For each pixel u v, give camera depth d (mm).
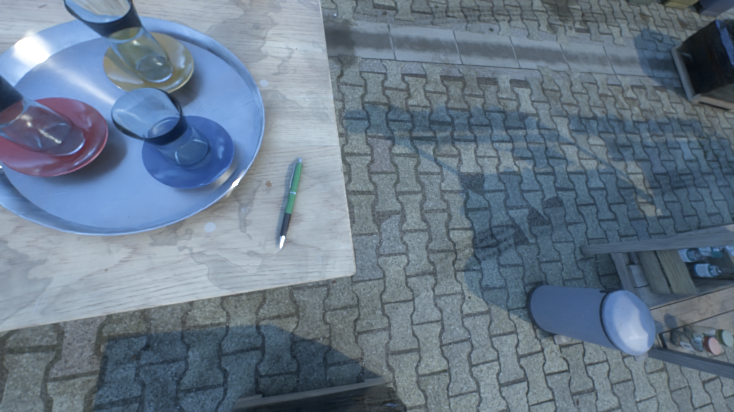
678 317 1156
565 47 1822
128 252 272
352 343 1002
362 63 1375
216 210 302
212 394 863
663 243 1044
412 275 1132
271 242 307
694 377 1334
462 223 1255
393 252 1137
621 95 1822
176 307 901
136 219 278
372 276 1088
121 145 293
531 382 1127
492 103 1512
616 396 1207
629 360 1271
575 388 1167
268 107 351
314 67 385
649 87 1930
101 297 257
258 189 319
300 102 364
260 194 318
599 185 1539
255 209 312
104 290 259
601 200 1512
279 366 928
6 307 239
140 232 279
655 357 1108
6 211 257
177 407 833
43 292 248
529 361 1150
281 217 317
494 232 1283
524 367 1138
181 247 284
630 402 1213
